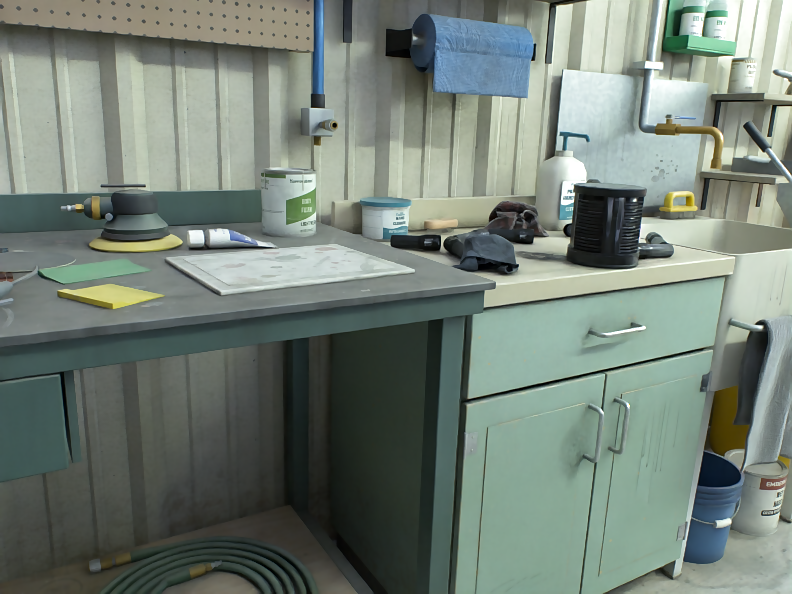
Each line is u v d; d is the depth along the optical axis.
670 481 1.541
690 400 1.507
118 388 1.432
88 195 1.257
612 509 1.450
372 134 1.601
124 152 1.308
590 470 1.381
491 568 1.291
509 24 1.730
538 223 1.613
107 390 1.421
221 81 1.389
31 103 1.230
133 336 0.723
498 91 1.555
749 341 1.517
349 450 1.598
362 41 1.534
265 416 1.618
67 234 1.212
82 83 1.265
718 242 2.120
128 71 1.279
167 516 1.554
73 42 1.242
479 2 1.669
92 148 1.299
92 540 1.480
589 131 1.921
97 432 1.428
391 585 1.475
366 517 1.552
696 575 1.732
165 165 1.376
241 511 1.657
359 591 1.336
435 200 1.664
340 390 1.608
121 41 1.261
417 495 1.335
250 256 1.037
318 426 1.710
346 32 1.478
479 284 0.941
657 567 1.601
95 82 1.275
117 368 1.421
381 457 1.456
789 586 1.702
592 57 1.901
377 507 1.497
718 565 1.776
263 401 1.609
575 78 1.848
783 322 1.503
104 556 1.388
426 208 1.656
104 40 1.258
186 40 1.341
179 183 1.395
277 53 1.416
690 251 1.498
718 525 1.734
